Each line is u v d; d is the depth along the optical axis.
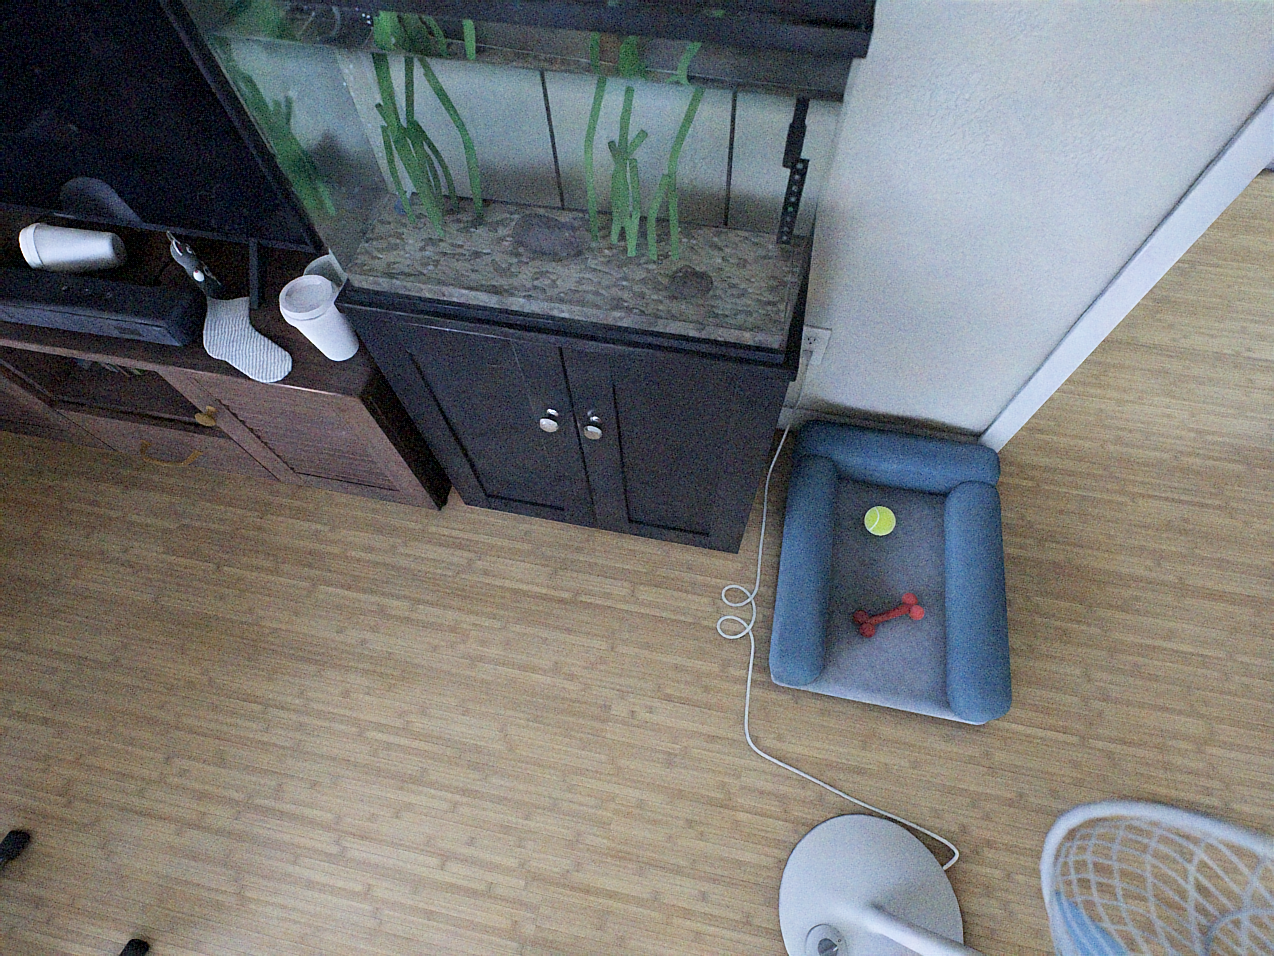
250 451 1.326
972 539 1.345
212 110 0.862
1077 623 1.395
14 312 1.054
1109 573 1.448
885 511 1.401
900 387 1.423
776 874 1.184
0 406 1.402
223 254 1.169
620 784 1.258
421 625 1.411
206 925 1.158
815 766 1.268
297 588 1.454
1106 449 1.599
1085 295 1.113
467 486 1.388
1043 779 1.253
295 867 1.198
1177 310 1.807
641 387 0.934
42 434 1.493
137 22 0.771
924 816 1.225
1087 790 1.243
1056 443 1.609
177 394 1.321
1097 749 1.277
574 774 1.267
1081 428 1.628
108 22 0.779
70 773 1.279
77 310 1.030
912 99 0.887
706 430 1.016
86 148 0.969
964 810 1.229
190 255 1.045
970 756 1.273
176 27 0.768
